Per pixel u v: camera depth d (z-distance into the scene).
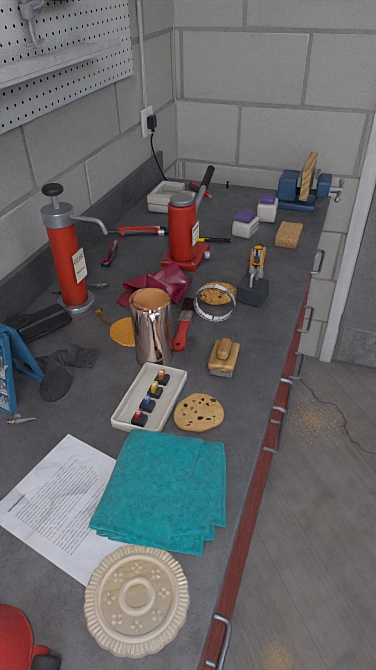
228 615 1.139
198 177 1.899
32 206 1.071
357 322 2.068
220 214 1.477
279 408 0.999
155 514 0.651
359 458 1.814
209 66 1.629
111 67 1.225
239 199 1.565
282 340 0.988
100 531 0.650
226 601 0.972
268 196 1.402
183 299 1.113
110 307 1.094
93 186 1.307
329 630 1.355
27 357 0.833
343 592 1.435
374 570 1.484
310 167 1.381
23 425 0.821
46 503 0.701
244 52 1.566
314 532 1.586
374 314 2.014
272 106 1.641
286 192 1.473
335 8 1.411
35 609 0.587
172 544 0.639
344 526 1.600
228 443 0.781
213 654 0.928
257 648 1.323
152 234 1.367
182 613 0.576
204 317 1.043
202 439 0.741
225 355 0.881
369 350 2.136
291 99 1.606
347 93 1.538
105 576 0.611
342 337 2.143
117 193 1.409
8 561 0.635
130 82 1.388
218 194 1.602
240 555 1.105
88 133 1.229
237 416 0.827
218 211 1.495
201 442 0.732
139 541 0.636
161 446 0.735
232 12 1.508
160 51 1.537
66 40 1.027
